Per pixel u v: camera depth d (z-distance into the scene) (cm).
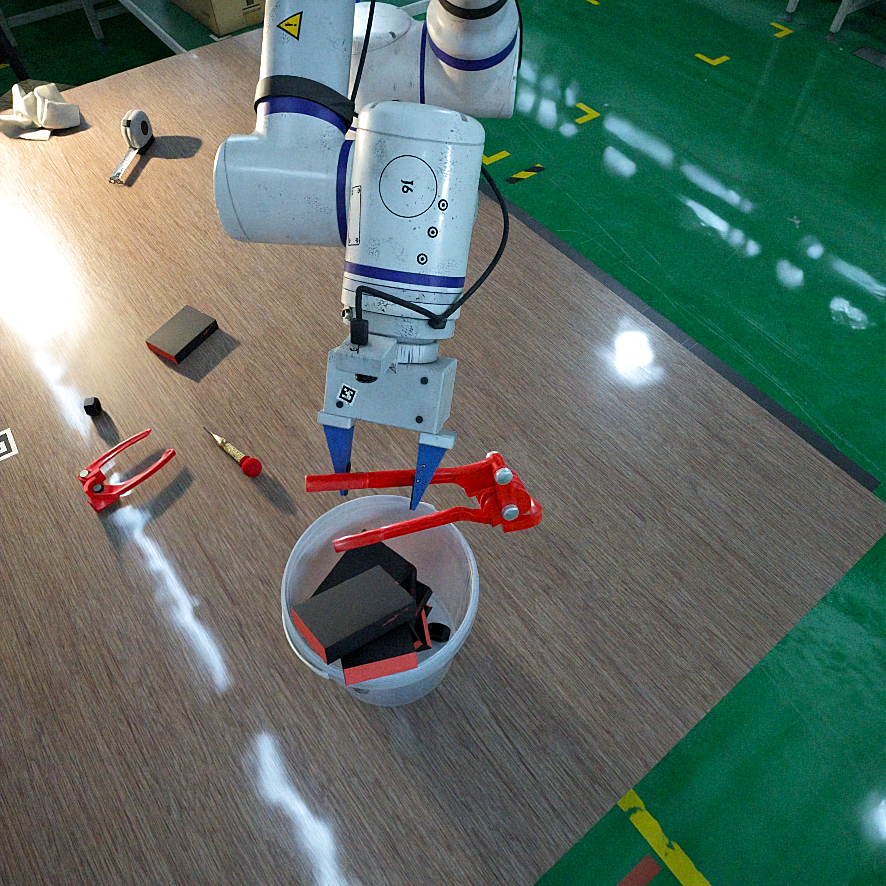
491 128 310.9
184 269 122.2
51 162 141.4
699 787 153.9
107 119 151.1
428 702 79.4
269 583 87.7
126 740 76.4
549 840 71.3
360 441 100.8
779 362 229.6
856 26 379.7
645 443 101.2
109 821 71.7
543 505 94.9
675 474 98.1
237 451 97.6
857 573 185.0
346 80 63.5
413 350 53.3
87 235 127.6
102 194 135.0
